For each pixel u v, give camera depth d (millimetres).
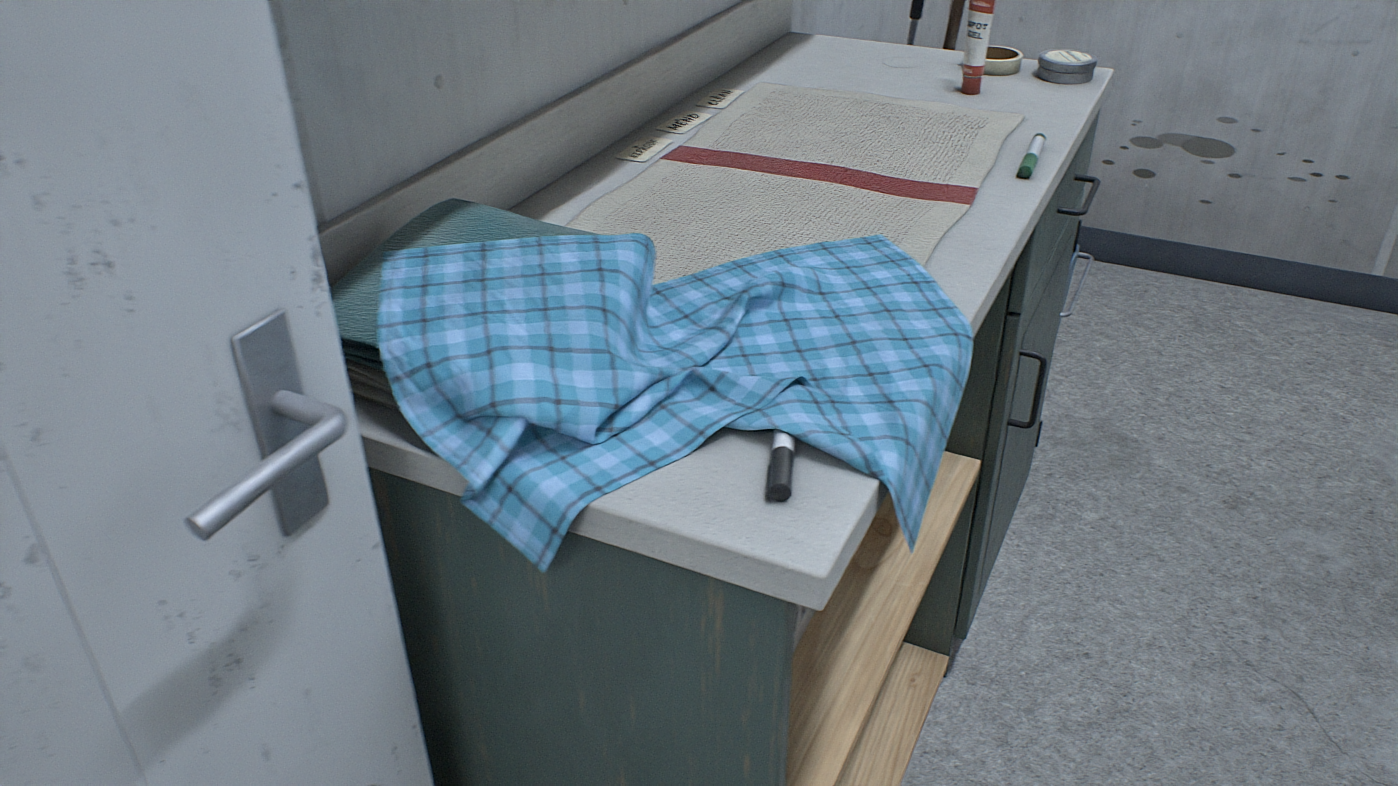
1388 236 2862
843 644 1311
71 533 610
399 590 1018
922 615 1823
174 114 608
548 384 872
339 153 1054
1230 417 2535
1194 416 2539
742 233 1233
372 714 914
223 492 635
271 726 802
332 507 807
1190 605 2016
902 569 1422
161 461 655
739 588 818
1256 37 2774
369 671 896
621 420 905
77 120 557
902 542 1467
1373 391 2625
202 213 640
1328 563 2110
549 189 1355
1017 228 1249
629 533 826
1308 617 1988
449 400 892
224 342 678
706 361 990
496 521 866
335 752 880
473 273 970
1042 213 1440
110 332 603
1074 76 1695
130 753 686
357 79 1053
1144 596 2036
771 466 846
